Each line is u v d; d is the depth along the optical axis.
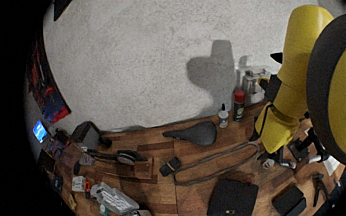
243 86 0.444
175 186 0.270
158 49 0.343
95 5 0.146
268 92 0.155
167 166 0.312
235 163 0.314
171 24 0.298
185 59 0.385
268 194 0.175
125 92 0.412
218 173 0.289
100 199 0.097
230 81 0.476
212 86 0.476
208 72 0.433
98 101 0.400
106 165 0.306
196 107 0.532
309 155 0.207
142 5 0.230
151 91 0.438
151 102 0.470
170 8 0.261
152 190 0.251
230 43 0.371
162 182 0.283
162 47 0.342
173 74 0.412
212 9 0.283
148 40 0.315
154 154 0.395
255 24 0.327
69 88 0.292
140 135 0.501
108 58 0.307
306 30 0.055
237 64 0.430
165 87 0.440
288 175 0.197
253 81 0.381
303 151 0.233
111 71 0.341
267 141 0.180
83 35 0.198
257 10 0.286
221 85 0.481
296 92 0.098
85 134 0.349
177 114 0.539
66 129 0.445
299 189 0.118
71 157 0.281
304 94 0.089
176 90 0.457
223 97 0.523
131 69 0.362
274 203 0.130
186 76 0.427
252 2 0.264
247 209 0.140
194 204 0.207
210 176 0.284
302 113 0.101
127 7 0.216
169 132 0.445
